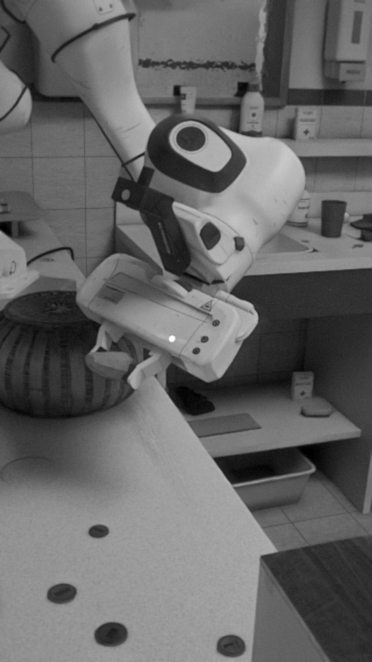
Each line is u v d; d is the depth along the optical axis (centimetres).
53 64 188.8
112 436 92.7
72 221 221.0
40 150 210.9
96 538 73.4
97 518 76.5
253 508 234.1
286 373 264.7
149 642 60.8
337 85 232.7
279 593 38.0
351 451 239.3
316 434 229.2
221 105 223.0
